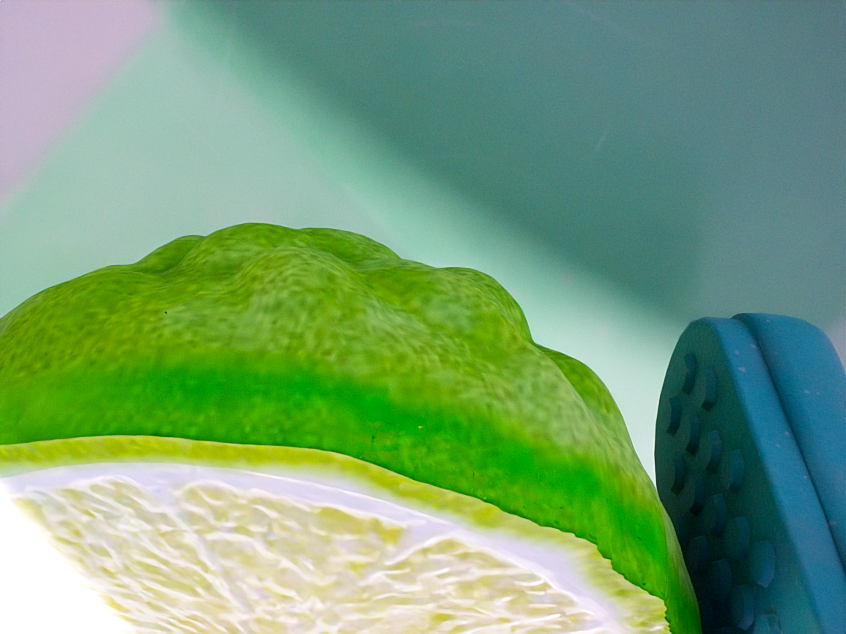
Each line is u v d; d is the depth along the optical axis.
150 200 0.118
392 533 0.084
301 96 0.115
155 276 0.092
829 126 0.121
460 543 0.084
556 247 0.123
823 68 0.119
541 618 0.090
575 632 0.092
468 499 0.079
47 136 0.115
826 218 0.125
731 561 0.099
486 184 0.120
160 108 0.115
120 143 0.116
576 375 0.093
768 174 0.122
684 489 0.108
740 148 0.121
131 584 0.096
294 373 0.080
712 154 0.121
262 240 0.095
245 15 0.112
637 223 0.123
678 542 0.098
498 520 0.081
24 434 0.082
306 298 0.084
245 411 0.079
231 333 0.083
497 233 0.122
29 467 0.084
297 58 0.114
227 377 0.081
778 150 0.121
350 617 0.095
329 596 0.092
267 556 0.089
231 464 0.080
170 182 0.118
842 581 0.088
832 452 0.097
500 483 0.080
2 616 0.105
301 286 0.085
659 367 0.129
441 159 0.119
